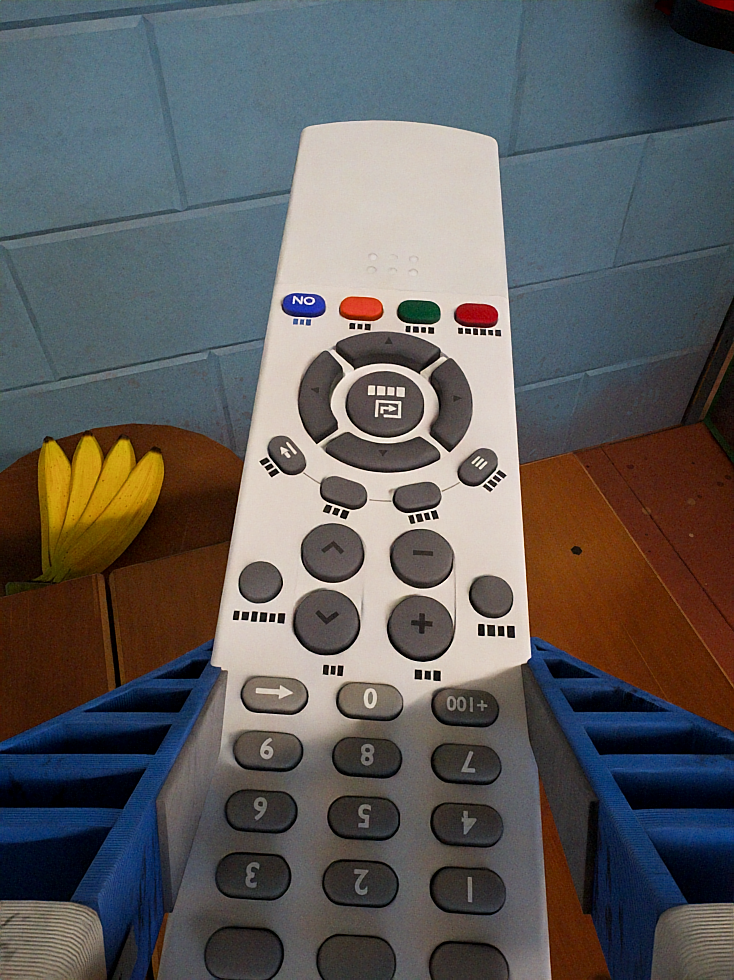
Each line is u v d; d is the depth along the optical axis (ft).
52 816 0.258
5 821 0.256
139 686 0.367
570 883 0.878
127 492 2.360
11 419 3.241
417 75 2.712
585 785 0.279
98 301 2.970
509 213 3.257
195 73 2.484
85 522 2.315
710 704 1.019
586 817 0.273
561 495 1.262
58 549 2.235
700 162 3.371
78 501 2.361
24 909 0.213
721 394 4.564
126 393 3.325
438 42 2.651
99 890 0.220
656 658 1.064
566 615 1.112
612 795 0.268
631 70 2.949
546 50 2.787
